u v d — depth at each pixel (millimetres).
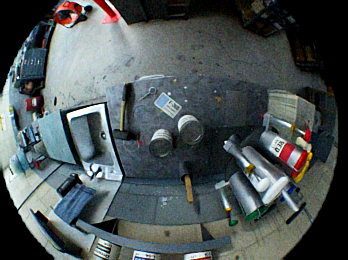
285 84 1034
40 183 370
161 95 501
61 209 246
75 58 1066
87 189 452
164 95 501
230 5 597
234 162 327
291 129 154
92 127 809
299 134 289
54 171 618
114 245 160
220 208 419
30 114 1010
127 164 661
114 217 389
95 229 176
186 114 532
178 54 1125
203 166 641
